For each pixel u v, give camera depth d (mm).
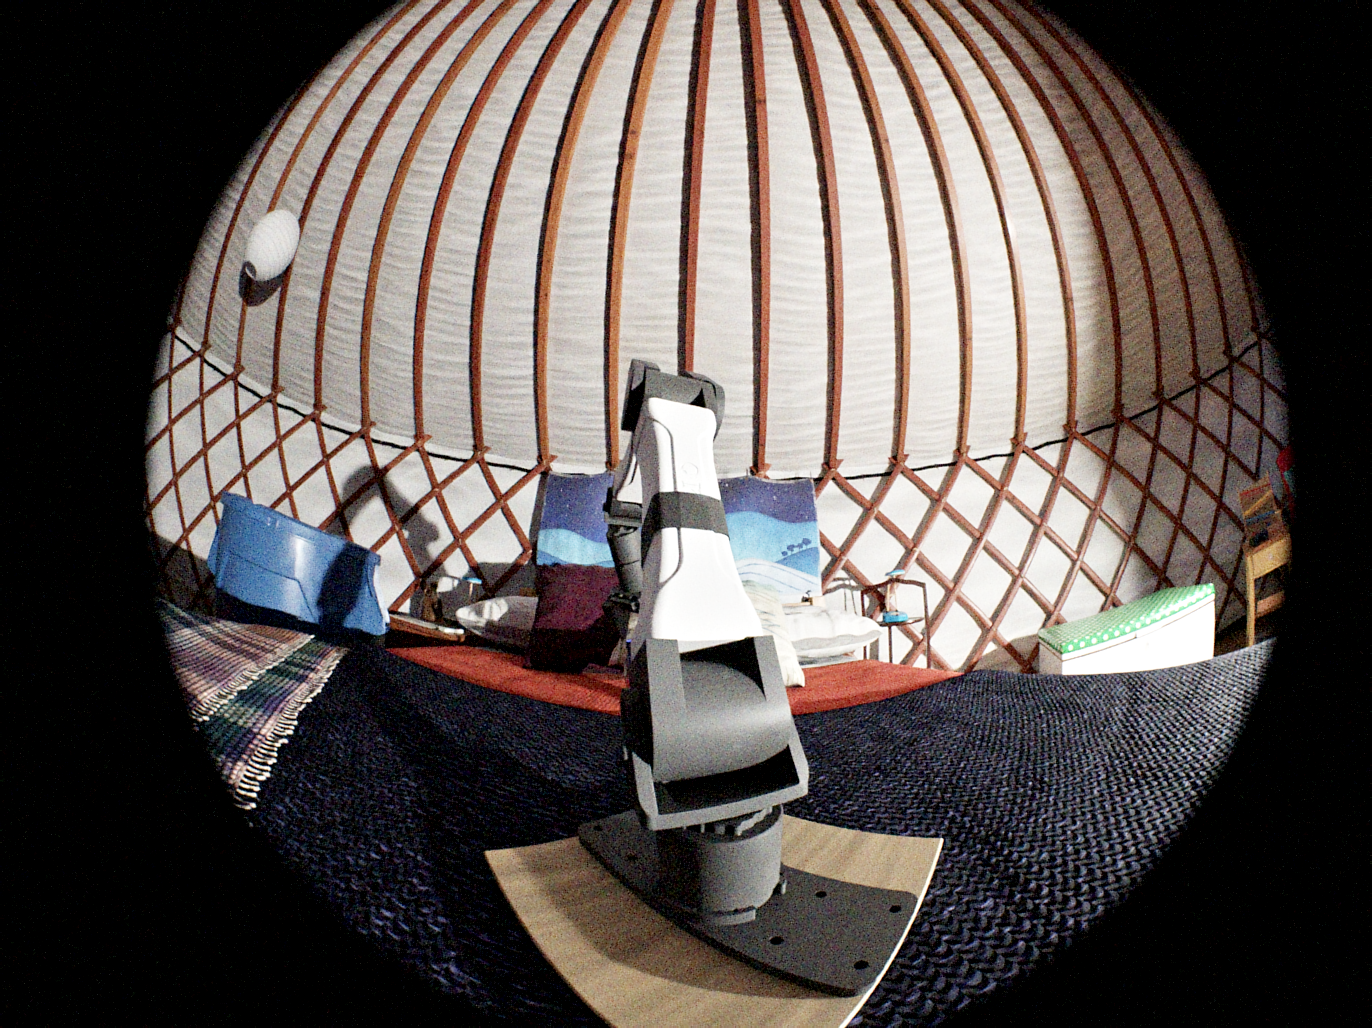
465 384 1320
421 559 1274
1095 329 815
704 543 187
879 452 1763
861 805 170
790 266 1144
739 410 1631
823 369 1461
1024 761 137
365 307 783
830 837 130
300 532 345
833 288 1174
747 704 129
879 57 409
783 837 138
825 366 1452
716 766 115
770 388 1557
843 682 670
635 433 281
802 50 451
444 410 1368
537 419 1563
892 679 599
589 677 701
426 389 1249
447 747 192
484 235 860
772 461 1862
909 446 1693
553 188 843
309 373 773
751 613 167
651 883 86
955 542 1522
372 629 570
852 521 1733
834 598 1620
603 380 1479
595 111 641
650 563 185
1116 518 944
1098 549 1000
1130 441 906
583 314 1238
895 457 1743
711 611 160
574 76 496
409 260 787
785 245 1086
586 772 233
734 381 1529
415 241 744
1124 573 832
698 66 533
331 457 972
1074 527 1142
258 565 209
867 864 94
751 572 1563
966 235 876
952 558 1497
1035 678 309
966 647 1309
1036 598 1186
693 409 276
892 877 76
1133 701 96
